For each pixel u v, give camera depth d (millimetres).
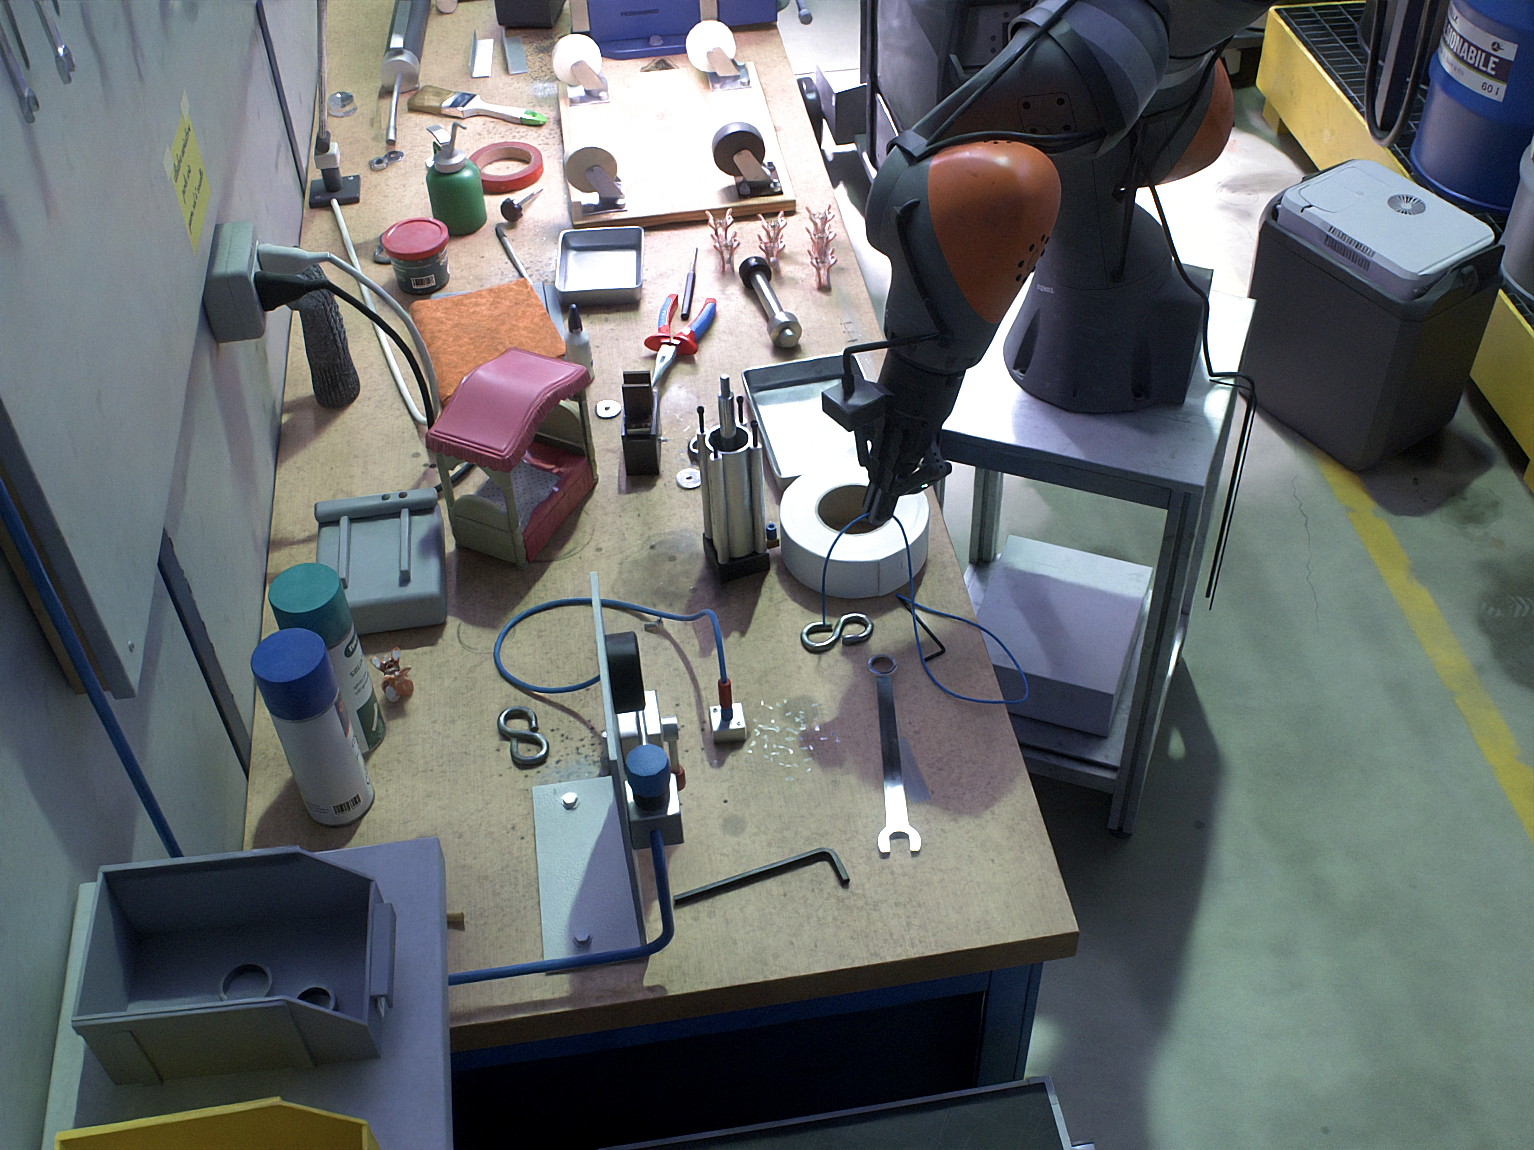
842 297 2057
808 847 1470
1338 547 2989
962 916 1415
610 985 1374
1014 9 2898
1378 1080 2242
